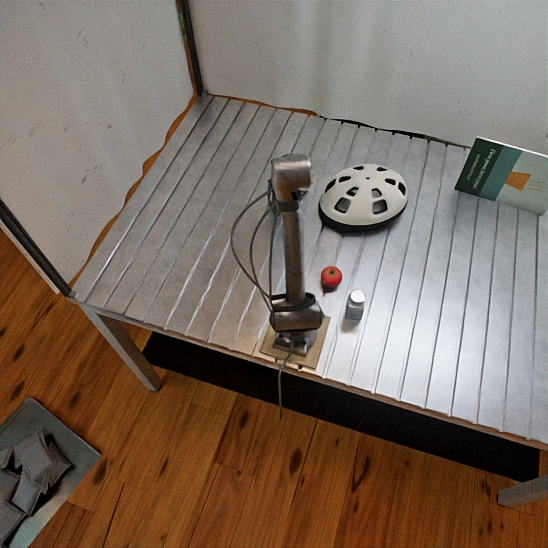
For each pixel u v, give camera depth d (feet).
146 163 8.803
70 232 3.963
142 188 4.769
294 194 3.075
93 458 5.941
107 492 5.723
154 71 4.631
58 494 5.708
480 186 4.541
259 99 5.471
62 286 3.917
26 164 3.281
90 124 3.858
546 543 5.340
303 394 5.586
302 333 3.598
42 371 6.589
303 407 5.501
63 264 4.004
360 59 4.624
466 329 3.869
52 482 5.726
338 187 4.228
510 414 3.482
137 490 5.735
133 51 4.133
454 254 4.279
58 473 5.755
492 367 3.686
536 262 4.250
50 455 5.671
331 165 4.909
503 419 3.486
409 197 4.657
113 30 3.812
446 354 3.752
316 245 4.400
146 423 6.182
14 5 2.801
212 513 5.588
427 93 4.711
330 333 3.867
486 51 4.153
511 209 4.562
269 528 5.494
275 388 5.630
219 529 5.493
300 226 3.067
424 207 4.585
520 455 5.162
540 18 3.753
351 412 5.461
